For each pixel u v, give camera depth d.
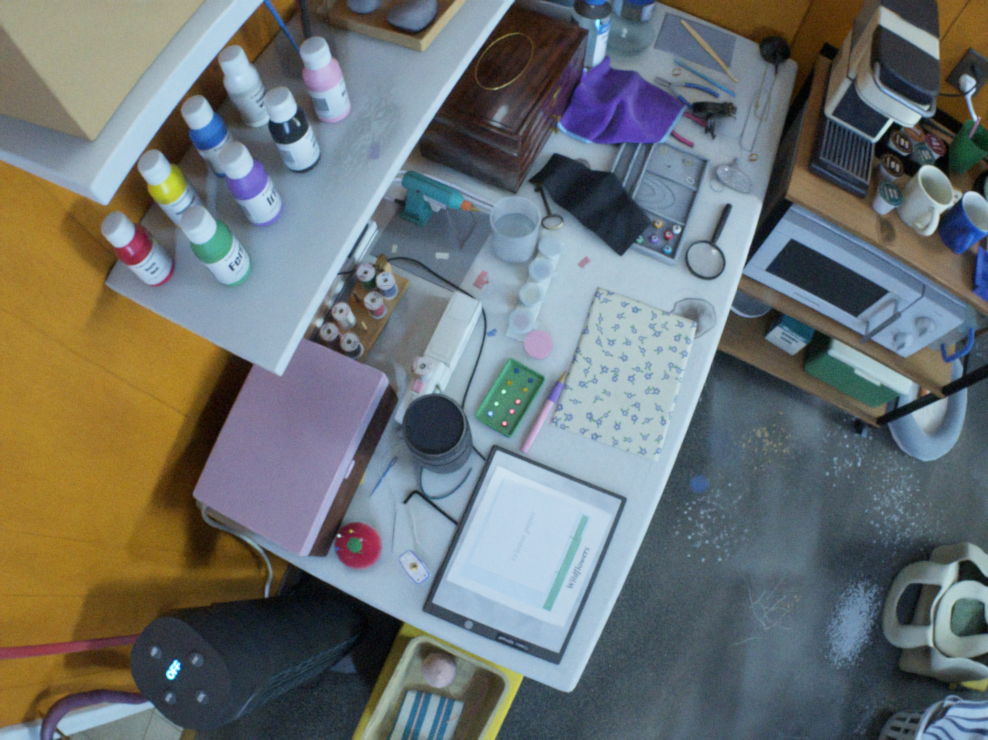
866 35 0.804
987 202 0.958
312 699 1.516
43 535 0.592
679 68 1.119
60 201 0.461
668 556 1.615
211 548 1.065
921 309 1.092
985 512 1.623
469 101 0.905
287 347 0.547
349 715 1.507
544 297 0.996
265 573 1.394
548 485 0.919
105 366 0.620
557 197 1.032
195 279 0.564
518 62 0.926
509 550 0.894
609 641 1.561
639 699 1.520
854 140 0.964
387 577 0.892
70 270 0.511
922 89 0.712
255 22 0.598
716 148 1.071
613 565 0.896
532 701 1.522
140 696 0.848
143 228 0.504
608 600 0.884
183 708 0.663
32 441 0.535
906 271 1.068
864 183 0.945
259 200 0.534
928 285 1.063
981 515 1.622
